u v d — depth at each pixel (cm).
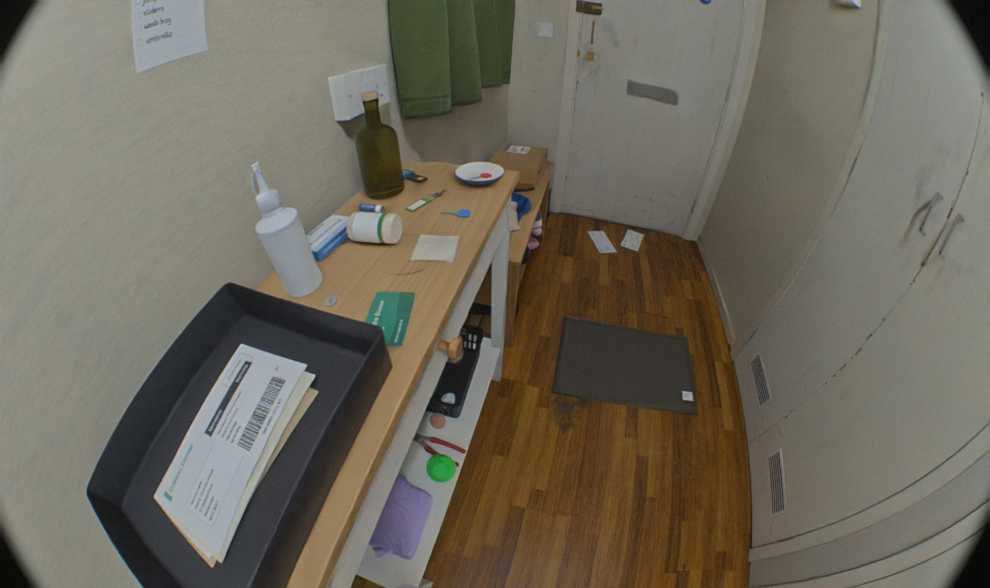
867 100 39.2
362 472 24.5
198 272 31.8
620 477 92.6
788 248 93.2
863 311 50.4
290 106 39.6
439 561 74.3
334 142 52.6
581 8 117.0
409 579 55.6
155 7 11.6
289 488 22.1
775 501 65.1
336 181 56.5
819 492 48.4
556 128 171.2
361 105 51.7
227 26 22.6
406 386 31.0
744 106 124.3
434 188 61.5
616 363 124.9
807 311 77.2
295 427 26.5
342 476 24.0
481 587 68.8
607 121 159.7
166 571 12.1
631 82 139.8
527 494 90.3
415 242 48.3
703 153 152.7
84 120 10.5
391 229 45.0
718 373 119.6
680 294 155.1
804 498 53.3
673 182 171.5
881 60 26.4
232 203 35.1
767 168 108.7
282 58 34.0
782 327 90.7
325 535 20.0
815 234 75.4
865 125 43.4
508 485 92.6
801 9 54.7
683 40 113.9
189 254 29.9
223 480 20.6
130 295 21.9
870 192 46.9
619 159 173.2
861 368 47.8
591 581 68.6
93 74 9.0
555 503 87.8
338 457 23.6
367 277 42.6
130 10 8.7
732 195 145.0
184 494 18.3
